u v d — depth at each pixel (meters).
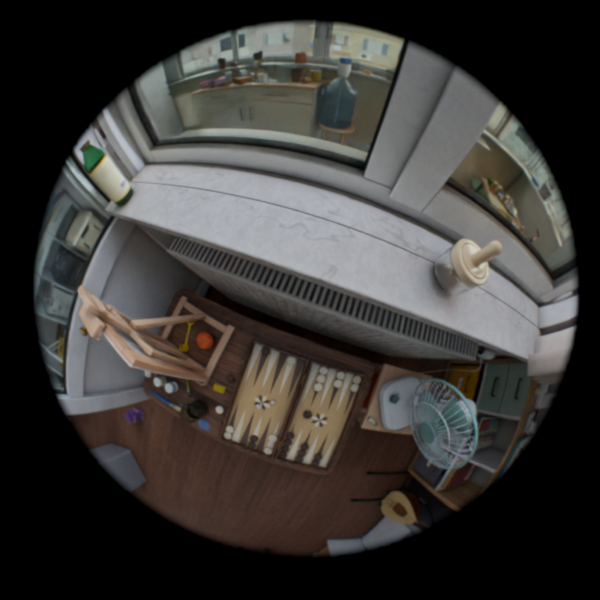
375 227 0.324
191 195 0.333
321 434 0.574
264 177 0.351
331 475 0.854
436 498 0.472
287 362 0.646
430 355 0.557
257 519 0.663
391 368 0.645
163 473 0.718
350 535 0.587
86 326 0.194
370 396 0.774
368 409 0.601
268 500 0.756
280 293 0.445
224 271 0.454
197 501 0.664
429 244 0.322
